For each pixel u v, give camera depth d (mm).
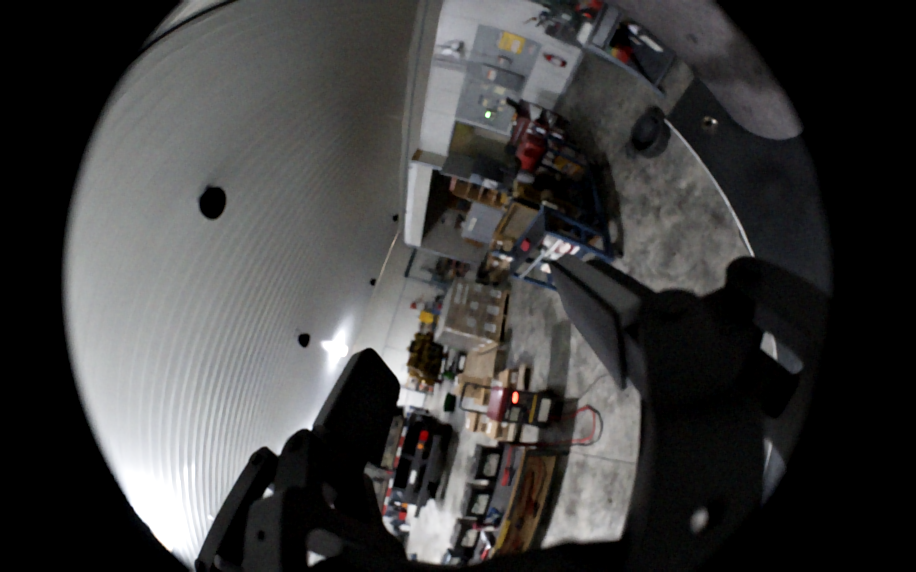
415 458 3891
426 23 5334
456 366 5735
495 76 3656
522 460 1447
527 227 1937
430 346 7513
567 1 1215
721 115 166
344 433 51
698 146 261
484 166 2718
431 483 4883
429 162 5698
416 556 3348
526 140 2207
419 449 3990
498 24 2666
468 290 4308
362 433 56
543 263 2064
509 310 4248
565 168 2416
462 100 4411
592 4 673
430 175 5993
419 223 7879
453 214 10145
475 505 1475
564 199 2107
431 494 4454
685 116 279
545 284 2198
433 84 4168
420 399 13051
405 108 9034
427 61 6879
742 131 124
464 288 4310
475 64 3549
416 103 8755
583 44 1024
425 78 7605
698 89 204
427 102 4605
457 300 4187
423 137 5529
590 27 868
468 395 3050
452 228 9806
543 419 1802
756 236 142
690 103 248
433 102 4589
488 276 6239
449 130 5215
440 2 4449
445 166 5477
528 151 2272
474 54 3369
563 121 3169
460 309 4129
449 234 9646
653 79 1016
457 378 3199
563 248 1796
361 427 57
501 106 4340
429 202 10205
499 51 3199
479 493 1533
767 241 118
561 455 1491
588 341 58
